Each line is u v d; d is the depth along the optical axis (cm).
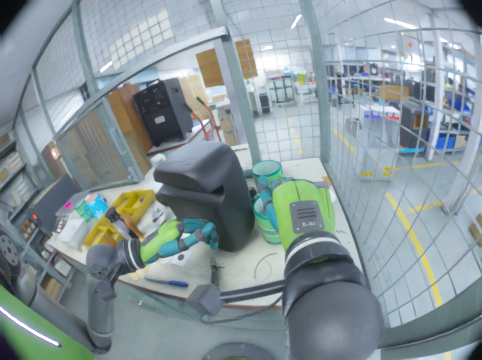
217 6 37.7
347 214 46.5
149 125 156.8
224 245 38.8
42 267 95.6
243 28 244.5
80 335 16.9
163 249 25.5
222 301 12.1
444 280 55.3
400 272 83.5
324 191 20.7
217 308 11.5
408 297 65.8
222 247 40.3
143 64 49.5
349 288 8.3
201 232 26.8
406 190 140.6
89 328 20.0
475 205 73.1
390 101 182.5
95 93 59.5
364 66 547.7
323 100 55.6
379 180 166.7
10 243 9.5
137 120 156.0
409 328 10.6
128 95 139.8
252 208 40.4
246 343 77.4
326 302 7.8
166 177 32.0
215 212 30.8
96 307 20.6
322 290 9.2
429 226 97.1
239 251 42.6
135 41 46.9
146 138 170.7
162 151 163.8
